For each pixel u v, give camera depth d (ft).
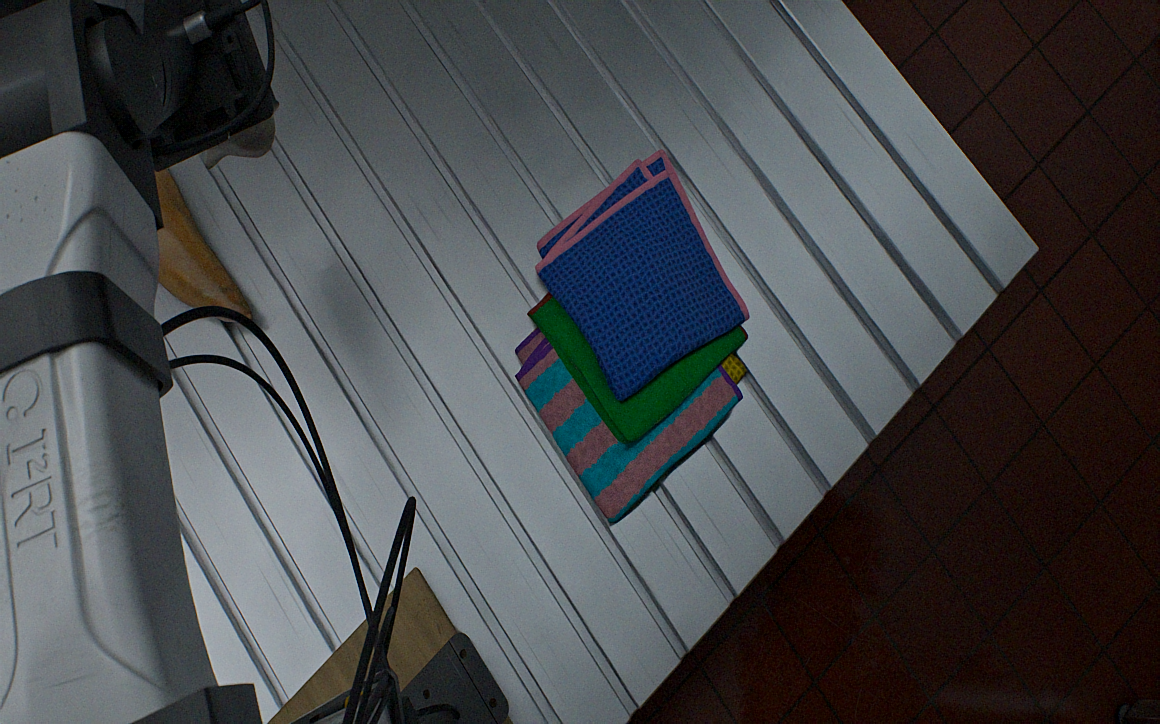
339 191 2.522
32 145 0.929
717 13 2.624
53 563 0.772
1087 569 4.971
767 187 2.542
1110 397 5.159
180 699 0.714
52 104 0.898
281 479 2.366
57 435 0.804
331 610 2.300
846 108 2.562
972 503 5.046
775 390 2.404
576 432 2.329
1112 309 5.261
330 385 2.414
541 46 2.606
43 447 0.801
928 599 4.945
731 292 2.409
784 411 2.393
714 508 2.345
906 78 5.556
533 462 2.371
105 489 0.801
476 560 2.323
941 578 4.967
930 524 5.025
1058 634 4.904
